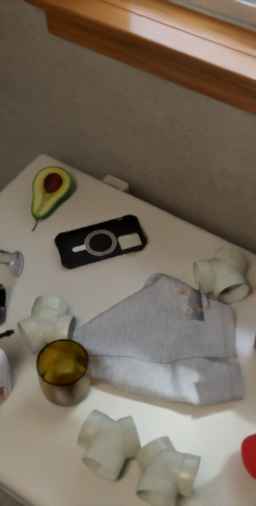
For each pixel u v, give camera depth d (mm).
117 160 1466
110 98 1349
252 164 1252
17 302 1219
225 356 1135
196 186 1379
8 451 1058
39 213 1312
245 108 1153
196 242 1286
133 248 1265
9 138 1644
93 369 1126
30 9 1309
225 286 1162
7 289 1236
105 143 1451
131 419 1026
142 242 1282
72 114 1448
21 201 1359
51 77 1407
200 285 1212
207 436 1063
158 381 1103
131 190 1509
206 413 1085
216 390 1091
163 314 1188
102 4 1186
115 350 1138
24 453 1056
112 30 1154
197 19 1153
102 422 1024
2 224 1326
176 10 1169
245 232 1388
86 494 1016
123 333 1163
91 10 1177
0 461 1049
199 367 1114
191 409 1090
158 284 1204
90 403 1101
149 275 1245
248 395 1101
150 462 991
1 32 1401
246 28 1135
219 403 1088
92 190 1371
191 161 1338
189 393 1084
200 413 1086
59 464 1044
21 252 1284
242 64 1080
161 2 1184
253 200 1313
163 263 1260
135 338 1160
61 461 1047
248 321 1182
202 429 1070
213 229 1439
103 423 1023
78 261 1265
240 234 1401
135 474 1031
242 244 1418
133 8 1176
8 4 1334
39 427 1080
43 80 1428
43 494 1018
